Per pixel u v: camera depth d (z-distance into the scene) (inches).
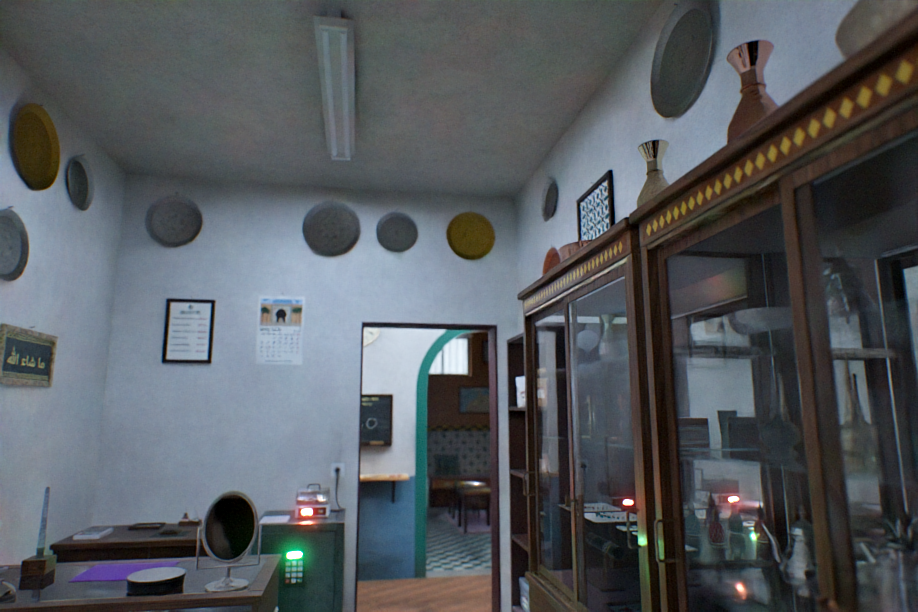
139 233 149.23
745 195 43.76
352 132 125.04
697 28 77.90
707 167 47.05
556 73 105.98
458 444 388.33
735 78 69.97
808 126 37.52
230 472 143.59
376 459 210.75
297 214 156.92
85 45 97.64
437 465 376.45
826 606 34.69
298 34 94.88
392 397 214.48
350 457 148.94
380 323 155.73
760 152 41.97
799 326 38.28
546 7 88.61
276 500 144.31
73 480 127.05
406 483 211.09
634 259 61.55
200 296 149.22
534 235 148.76
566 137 127.33
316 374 150.90
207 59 101.59
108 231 141.45
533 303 95.27
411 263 160.02
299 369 150.39
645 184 71.85
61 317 120.06
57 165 115.35
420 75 106.55
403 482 210.97
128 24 92.35
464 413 392.52
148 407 142.87
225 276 151.09
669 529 54.14
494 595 153.73
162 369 144.84
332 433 149.16
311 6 88.30
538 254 145.03
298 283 153.95
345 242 157.68
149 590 72.62
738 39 69.60
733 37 70.56
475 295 161.60
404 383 216.92
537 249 145.95
